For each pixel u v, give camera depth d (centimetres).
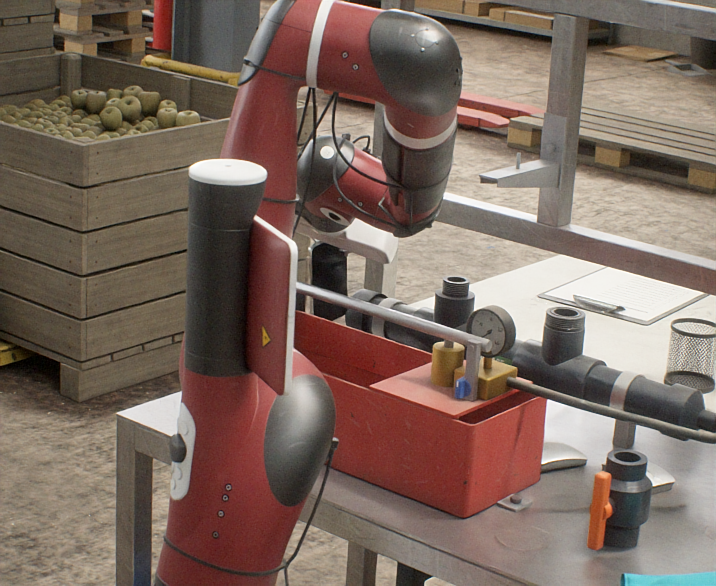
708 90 1059.0
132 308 489.3
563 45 246.0
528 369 244.6
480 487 214.1
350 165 206.5
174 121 543.3
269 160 192.2
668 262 241.7
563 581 198.3
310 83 191.7
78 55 597.6
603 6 240.2
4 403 477.5
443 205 266.2
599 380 238.5
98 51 886.2
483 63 1098.3
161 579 185.2
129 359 493.9
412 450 216.4
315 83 191.4
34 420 466.9
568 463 230.3
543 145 251.3
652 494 224.4
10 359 500.0
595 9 241.2
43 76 594.0
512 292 302.4
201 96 563.9
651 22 235.7
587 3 241.9
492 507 217.6
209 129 497.1
